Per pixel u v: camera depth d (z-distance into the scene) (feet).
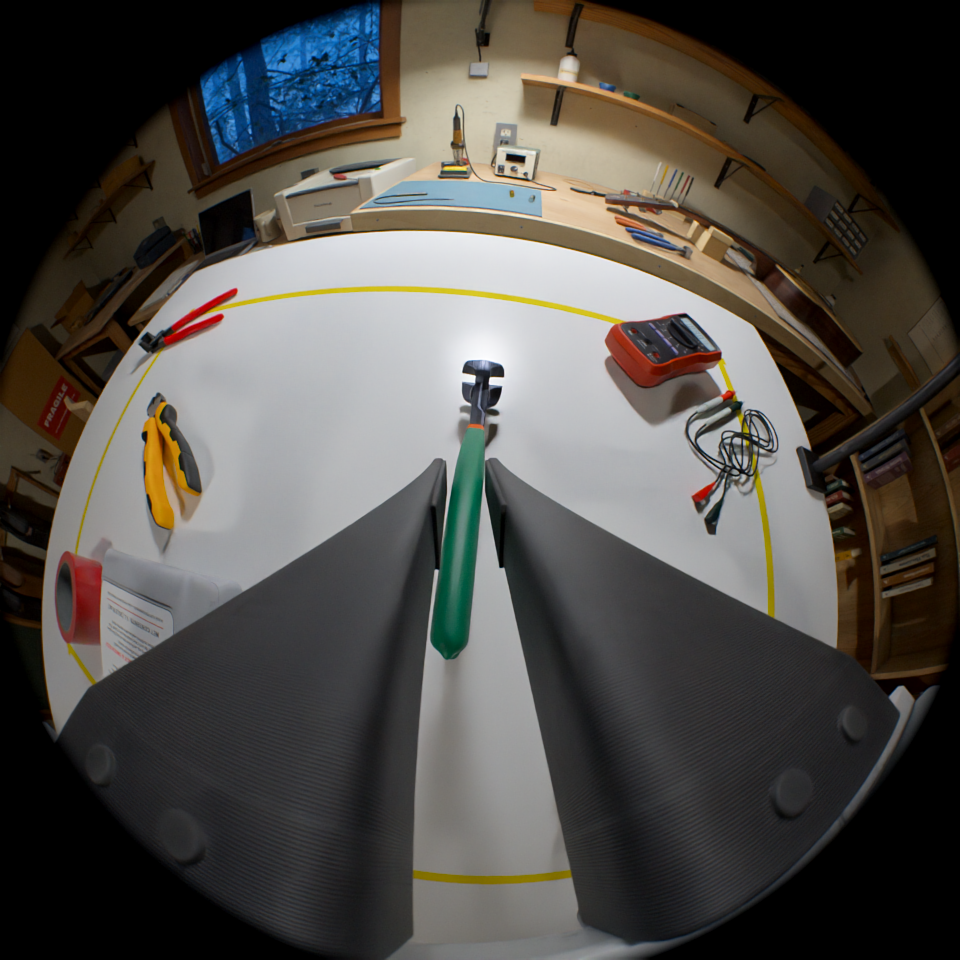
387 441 0.705
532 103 1.296
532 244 1.183
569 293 1.013
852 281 1.234
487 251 1.110
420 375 0.788
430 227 1.378
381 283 0.965
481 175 1.741
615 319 0.975
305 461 0.670
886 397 1.216
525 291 0.988
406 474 0.677
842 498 1.781
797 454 0.842
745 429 0.841
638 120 1.183
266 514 0.611
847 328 1.218
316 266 1.032
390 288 0.950
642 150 1.533
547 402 0.783
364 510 0.638
